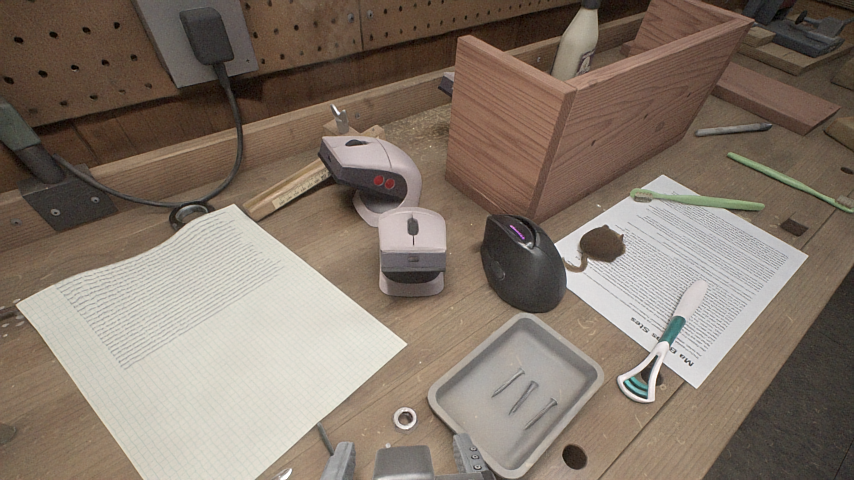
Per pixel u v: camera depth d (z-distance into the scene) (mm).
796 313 411
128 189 411
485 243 405
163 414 296
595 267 427
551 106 333
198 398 305
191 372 318
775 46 855
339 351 340
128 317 344
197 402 303
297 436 293
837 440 1298
